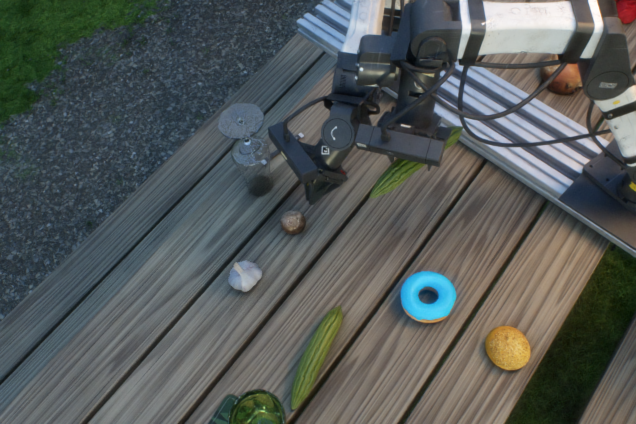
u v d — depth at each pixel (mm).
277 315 1120
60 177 2284
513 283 1115
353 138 986
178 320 1149
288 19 2631
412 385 1035
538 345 1052
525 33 795
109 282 1524
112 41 2647
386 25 1267
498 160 1236
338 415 1019
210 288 1159
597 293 1885
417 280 1095
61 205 2217
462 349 1059
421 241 1176
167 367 1085
